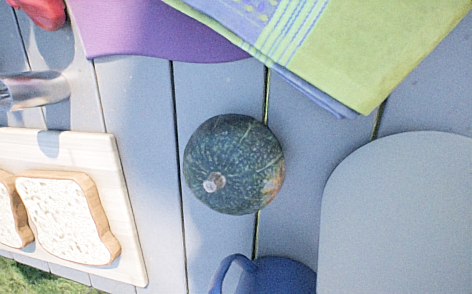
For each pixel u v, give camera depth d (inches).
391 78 5.07
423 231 2.86
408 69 5.02
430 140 4.99
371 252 3.13
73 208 9.73
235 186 5.91
